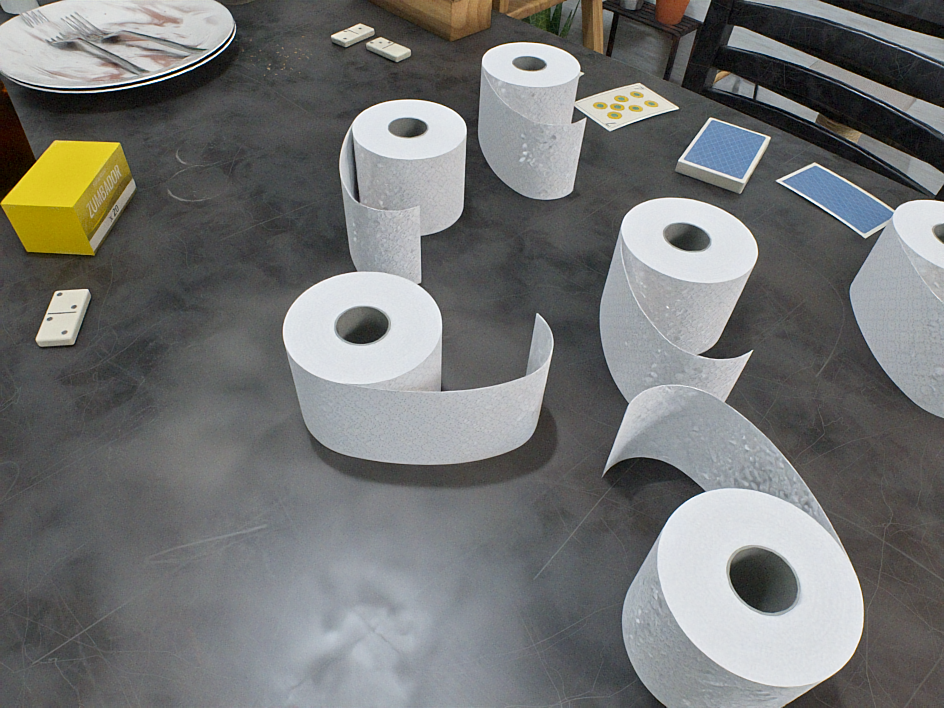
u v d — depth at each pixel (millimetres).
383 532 354
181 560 339
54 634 311
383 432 360
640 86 704
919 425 415
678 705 292
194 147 594
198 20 738
